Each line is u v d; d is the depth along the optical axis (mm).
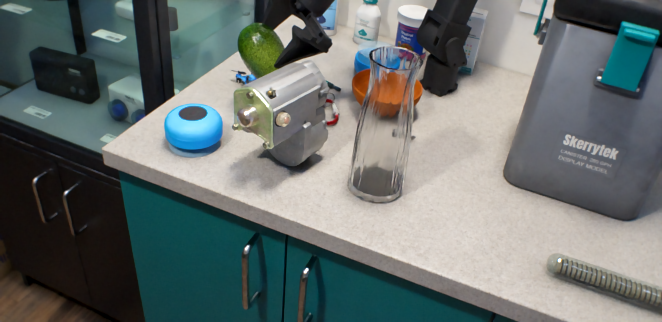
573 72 733
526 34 1133
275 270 867
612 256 756
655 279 728
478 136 963
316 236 755
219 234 875
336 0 1183
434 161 893
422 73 1129
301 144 804
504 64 1184
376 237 744
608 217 822
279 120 732
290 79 755
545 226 793
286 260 855
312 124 811
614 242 779
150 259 990
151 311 1085
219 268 922
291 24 1259
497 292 687
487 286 693
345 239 737
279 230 777
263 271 880
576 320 663
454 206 809
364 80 1006
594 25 694
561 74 741
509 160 854
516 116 1030
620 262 748
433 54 1010
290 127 765
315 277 838
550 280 711
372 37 1189
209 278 948
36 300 1683
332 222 759
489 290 688
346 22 1279
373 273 785
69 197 1326
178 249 940
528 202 833
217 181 804
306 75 772
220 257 905
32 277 1631
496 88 1109
